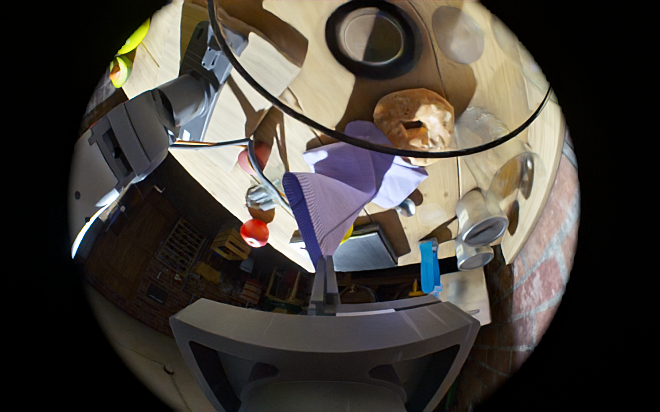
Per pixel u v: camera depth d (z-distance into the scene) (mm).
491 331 280
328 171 236
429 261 255
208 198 1979
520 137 117
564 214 64
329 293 65
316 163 228
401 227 302
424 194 235
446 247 323
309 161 226
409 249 352
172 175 1789
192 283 2563
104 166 50
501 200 197
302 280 2783
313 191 138
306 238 139
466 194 210
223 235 1955
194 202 2160
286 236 409
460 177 197
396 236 325
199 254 2885
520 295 168
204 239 2858
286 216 346
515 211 192
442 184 214
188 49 103
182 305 2216
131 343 654
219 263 2902
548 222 103
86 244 769
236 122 189
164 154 112
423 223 282
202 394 714
